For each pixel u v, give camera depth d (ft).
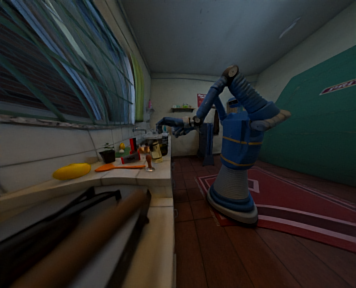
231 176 2.847
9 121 1.288
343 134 5.329
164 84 7.632
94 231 0.264
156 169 1.709
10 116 1.296
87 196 1.083
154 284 0.768
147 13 4.468
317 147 5.651
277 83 7.259
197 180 5.514
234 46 5.644
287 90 6.363
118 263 0.699
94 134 1.877
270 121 1.736
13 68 1.476
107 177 1.308
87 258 0.254
